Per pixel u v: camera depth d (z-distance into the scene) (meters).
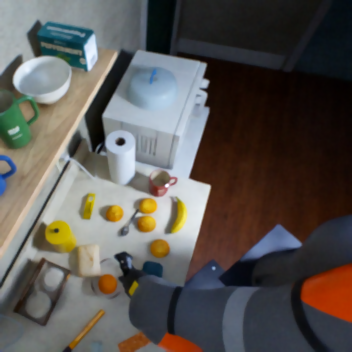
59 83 0.684
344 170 2.146
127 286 0.699
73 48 0.666
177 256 1.021
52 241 0.949
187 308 0.453
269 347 0.342
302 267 0.697
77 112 0.653
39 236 1.041
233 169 2.215
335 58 2.722
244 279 0.935
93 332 0.923
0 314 0.855
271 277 0.853
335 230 0.594
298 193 2.082
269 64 2.688
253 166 2.216
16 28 0.651
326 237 0.604
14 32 0.649
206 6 2.468
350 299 0.277
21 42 0.682
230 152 2.291
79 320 0.943
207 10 2.493
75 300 0.974
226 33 2.602
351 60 2.695
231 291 0.436
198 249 1.936
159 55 1.244
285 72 2.677
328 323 0.291
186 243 1.042
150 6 1.634
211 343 0.412
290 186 2.113
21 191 0.562
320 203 2.034
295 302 0.327
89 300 0.971
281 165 2.203
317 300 0.305
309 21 2.280
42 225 1.036
